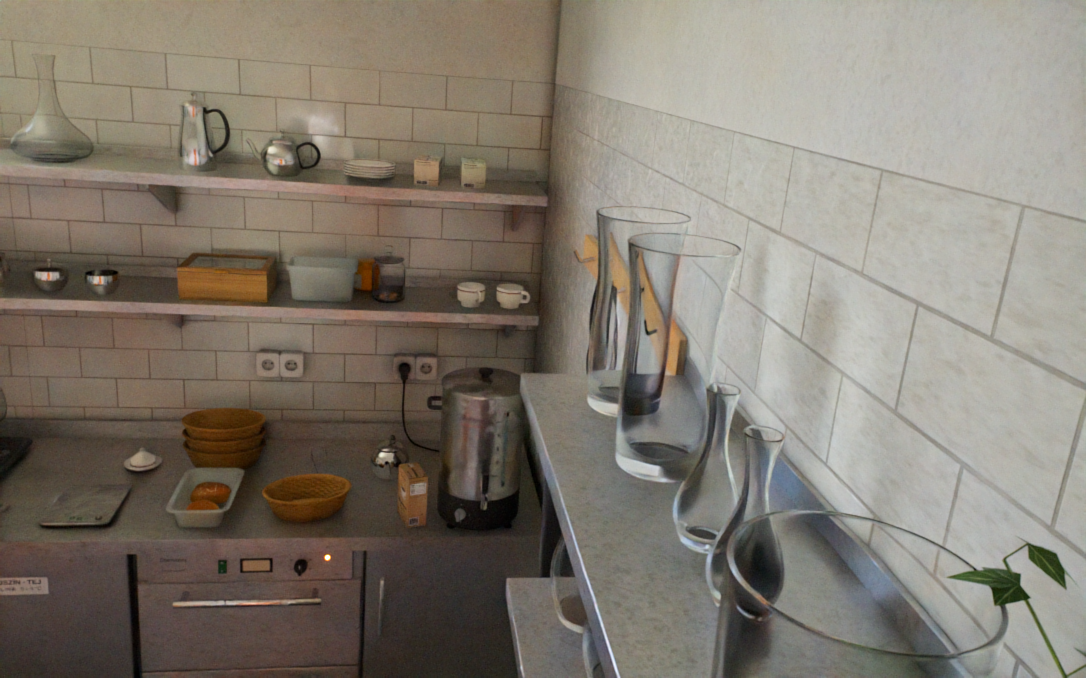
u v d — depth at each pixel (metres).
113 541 2.361
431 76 2.721
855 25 0.894
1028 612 0.629
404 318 2.630
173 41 2.614
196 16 2.601
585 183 2.227
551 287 2.709
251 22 2.621
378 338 2.953
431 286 2.909
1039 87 0.633
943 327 0.731
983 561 0.676
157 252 2.788
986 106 0.688
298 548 2.430
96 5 2.565
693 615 0.760
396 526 2.508
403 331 2.955
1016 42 0.658
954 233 0.721
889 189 0.818
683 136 1.435
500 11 2.689
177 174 2.443
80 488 2.574
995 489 0.664
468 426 2.409
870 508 0.835
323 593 2.537
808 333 0.968
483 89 2.750
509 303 2.714
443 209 2.847
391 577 2.507
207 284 2.579
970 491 0.692
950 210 0.727
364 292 2.796
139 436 2.943
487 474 2.389
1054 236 0.613
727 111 1.240
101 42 2.594
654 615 0.755
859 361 0.860
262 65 2.659
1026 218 0.640
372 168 2.543
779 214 1.054
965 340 0.703
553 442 1.073
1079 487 0.585
